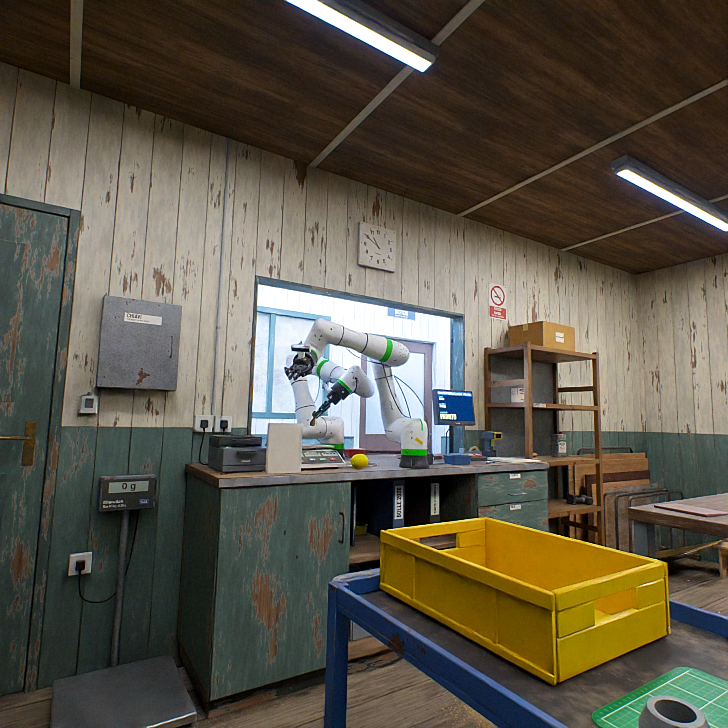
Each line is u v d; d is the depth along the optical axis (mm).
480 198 3263
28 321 2065
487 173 2932
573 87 2165
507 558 1032
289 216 2782
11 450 1997
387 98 2268
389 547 931
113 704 1757
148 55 2030
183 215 2454
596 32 1858
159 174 2407
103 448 2176
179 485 2338
